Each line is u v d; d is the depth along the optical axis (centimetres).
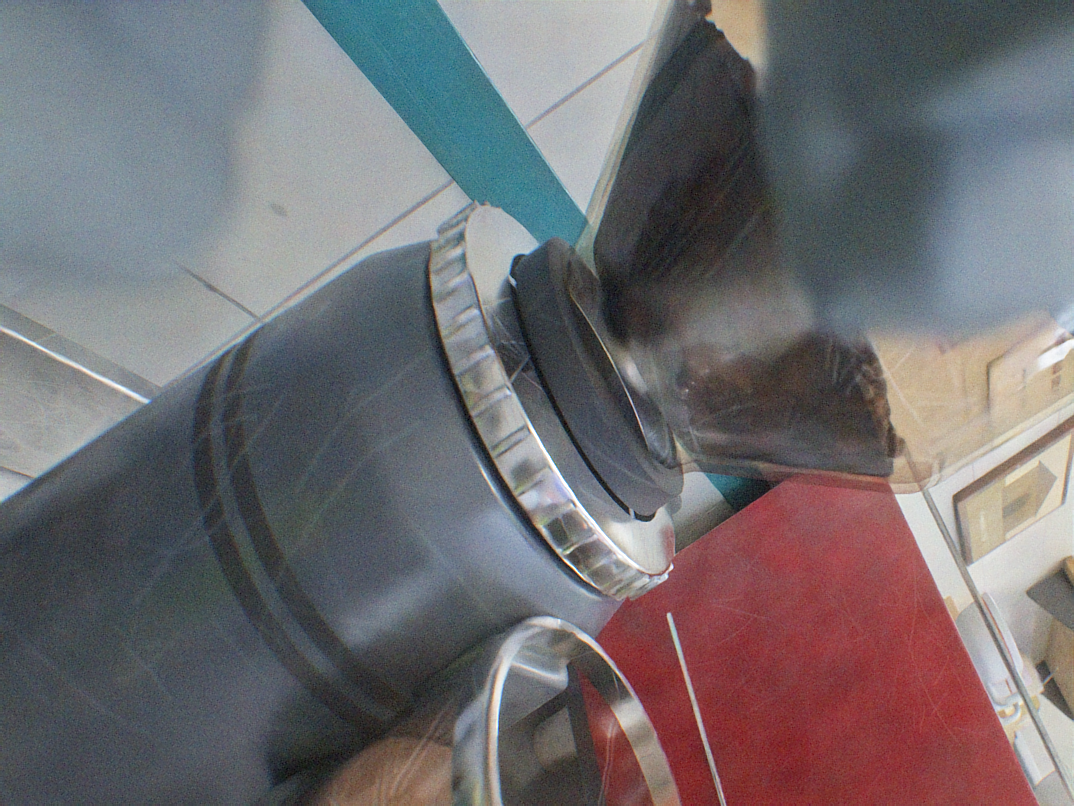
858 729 64.7
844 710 65.6
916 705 64.0
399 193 40.2
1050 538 154.0
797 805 64.0
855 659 66.8
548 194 44.0
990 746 61.2
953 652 64.6
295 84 34.3
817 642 68.4
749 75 20.0
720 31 24.1
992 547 133.6
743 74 20.0
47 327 37.0
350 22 33.3
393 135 37.9
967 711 62.6
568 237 46.8
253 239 38.5
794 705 67.0
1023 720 222.9
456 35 35.6
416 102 37.0
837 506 72.4
